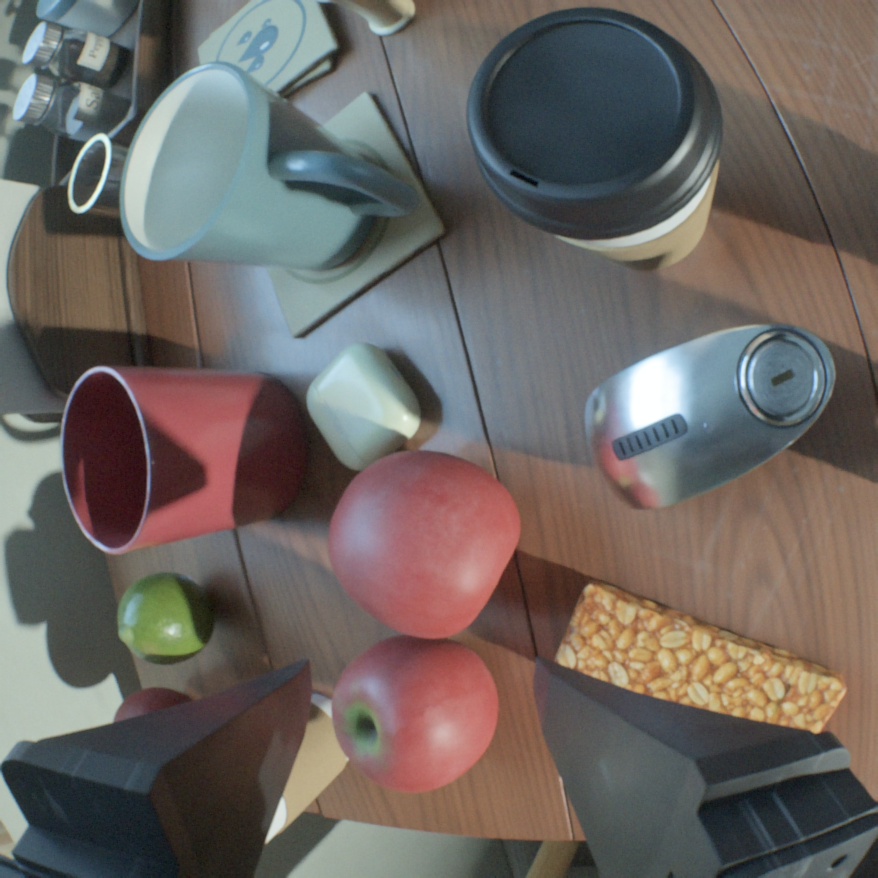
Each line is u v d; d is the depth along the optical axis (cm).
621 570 22.8
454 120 25.2
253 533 32.1
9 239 29.2
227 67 18.4
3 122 43.3
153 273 35.7
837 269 18.1
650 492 17.5
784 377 15.7
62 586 43.3
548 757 24.5
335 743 27.1
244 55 30.2
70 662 41.7
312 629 30.5
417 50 25.9
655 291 21.7
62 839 6.4
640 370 17.0
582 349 23.2
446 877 76.2
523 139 12.9
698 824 6.3
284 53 28.7
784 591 19.6
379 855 66.1
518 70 13.0
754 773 6.3
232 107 22.3
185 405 23.6
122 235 35.7
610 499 23.0
